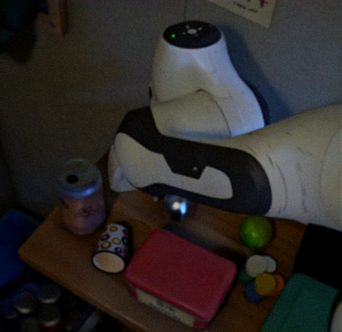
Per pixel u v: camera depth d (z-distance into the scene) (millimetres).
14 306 1572
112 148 859
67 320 1593
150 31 950
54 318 1555
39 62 1167
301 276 784
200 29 712
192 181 573
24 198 1638
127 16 954
